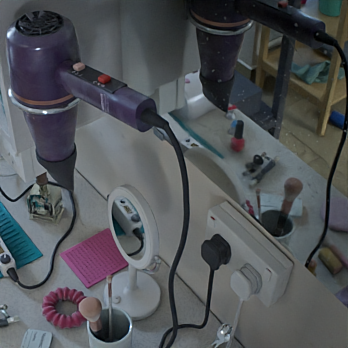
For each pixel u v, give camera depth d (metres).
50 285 1.150
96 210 1.255
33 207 1.233
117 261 1.162
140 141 1.029
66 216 1.254
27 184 1.325
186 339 1.042
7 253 1.163
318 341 0.811
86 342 1.063
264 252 0.802
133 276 1.053
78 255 1.182
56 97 0.772
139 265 0.963
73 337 1.073
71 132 0.846
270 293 0.809
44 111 0.783
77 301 1.096
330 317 0.763
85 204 1.269
